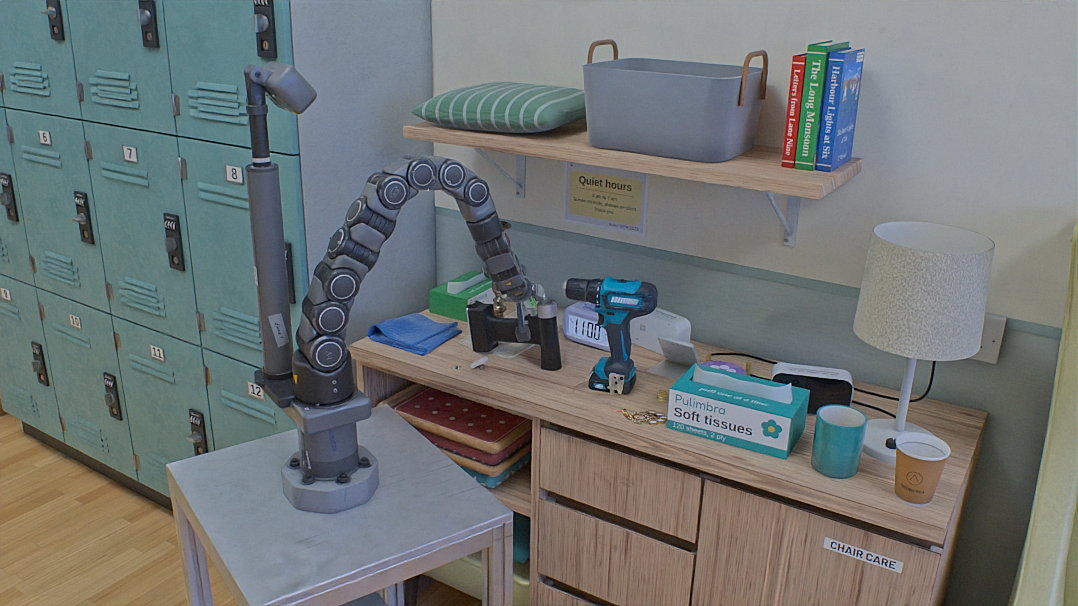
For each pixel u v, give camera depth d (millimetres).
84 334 2495
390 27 1985
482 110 1778
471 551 1494
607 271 2032
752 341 1886
